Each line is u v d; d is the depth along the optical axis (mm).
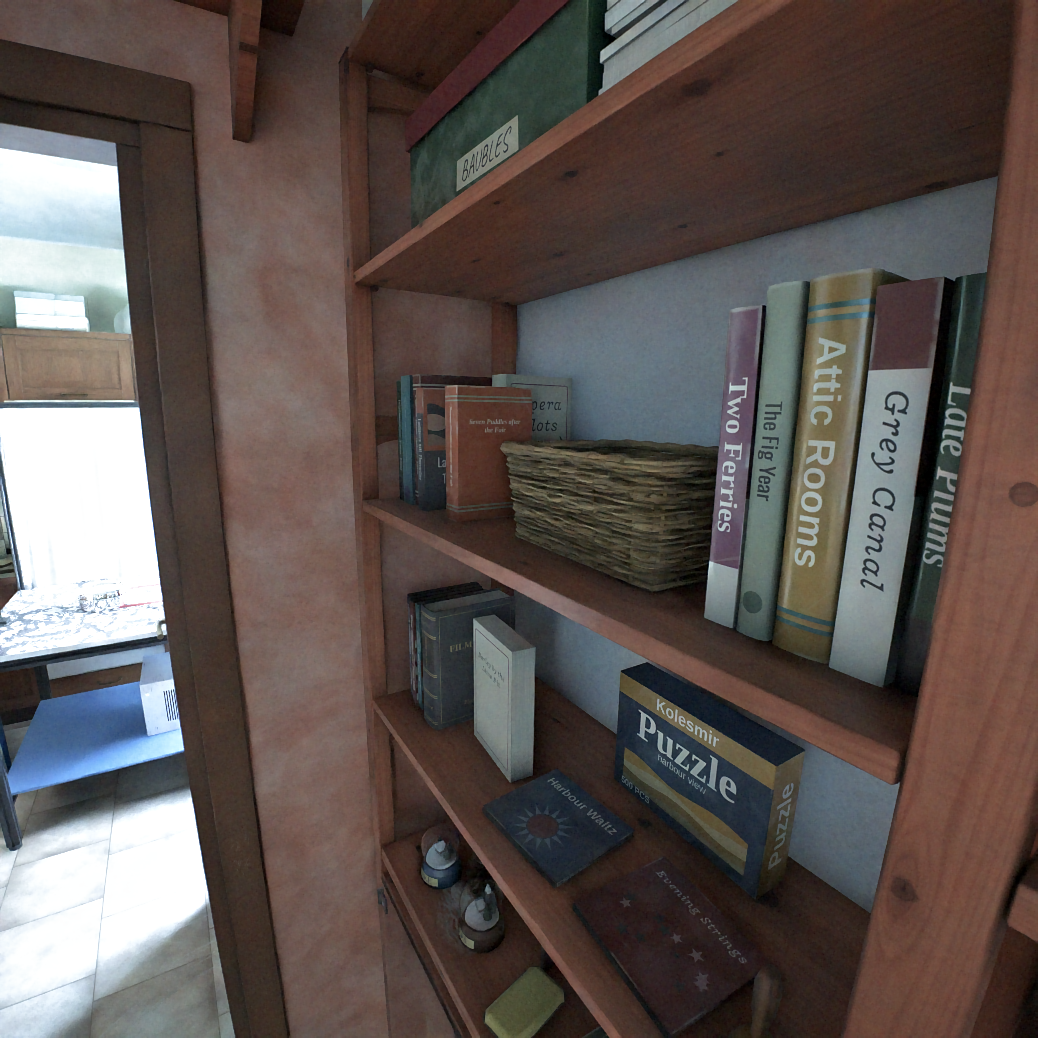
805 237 535
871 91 293
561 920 521
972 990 206
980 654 196
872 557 279
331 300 874
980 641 196
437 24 664
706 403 660
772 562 331
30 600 2468
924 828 217
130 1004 1490
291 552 910
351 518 957
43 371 2833
